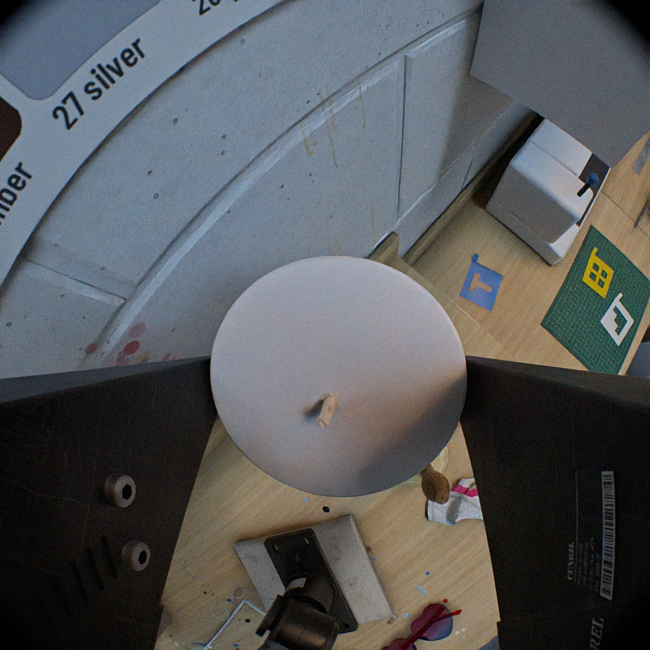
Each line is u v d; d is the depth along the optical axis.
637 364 1.024
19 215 0.067
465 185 0.524
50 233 0.084
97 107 0.066
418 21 0.128
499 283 0.537
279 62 0.103
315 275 0.076
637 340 0.450
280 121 0.131
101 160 0.082
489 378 0.067
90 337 0.133
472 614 0.306
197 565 0.396
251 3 0.070
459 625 0.305
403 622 0.324
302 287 0.077
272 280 0.079
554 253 0.485
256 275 0.222
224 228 0.162
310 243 0.249
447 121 0.264
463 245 0.565
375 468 0.084
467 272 0.555
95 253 0.107
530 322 0.513
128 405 0.051
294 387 0.081
